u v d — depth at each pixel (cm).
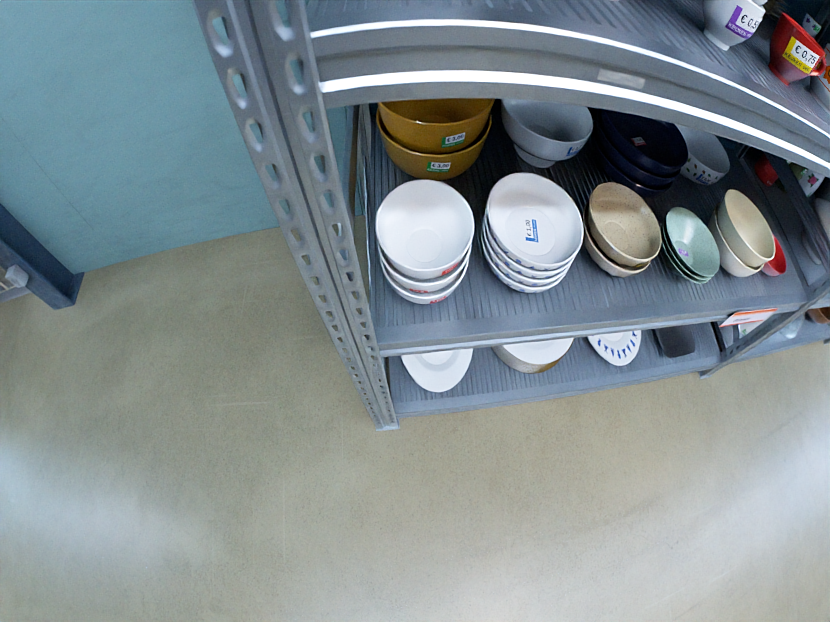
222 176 97.2
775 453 88.4
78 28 44.7
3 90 43.3
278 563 80.6
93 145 71.9
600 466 90.8
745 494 84.1
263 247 118.2
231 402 96.8
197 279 113.4
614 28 17.4
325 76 18.3
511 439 94.2
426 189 48.3
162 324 106.5
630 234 53.7
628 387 99.6
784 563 72.7
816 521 76.0
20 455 82.9
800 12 36.0
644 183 57.3
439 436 94.5
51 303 104.3
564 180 63.8
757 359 103.0
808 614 63.0
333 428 94.9
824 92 19.6
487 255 51.4
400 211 49.0
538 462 91.7
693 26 21.0
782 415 93.7
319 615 76.0
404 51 17.6
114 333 104.9
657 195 59.1
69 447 87.1
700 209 63.3
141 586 73.5
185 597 74.3
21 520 73.3
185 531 81.6
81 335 104.4
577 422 95.8
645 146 59.7
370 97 19.6
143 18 51.1
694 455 90.5
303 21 14.5
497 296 53.2
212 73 69.0
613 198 54.7
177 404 95.8
